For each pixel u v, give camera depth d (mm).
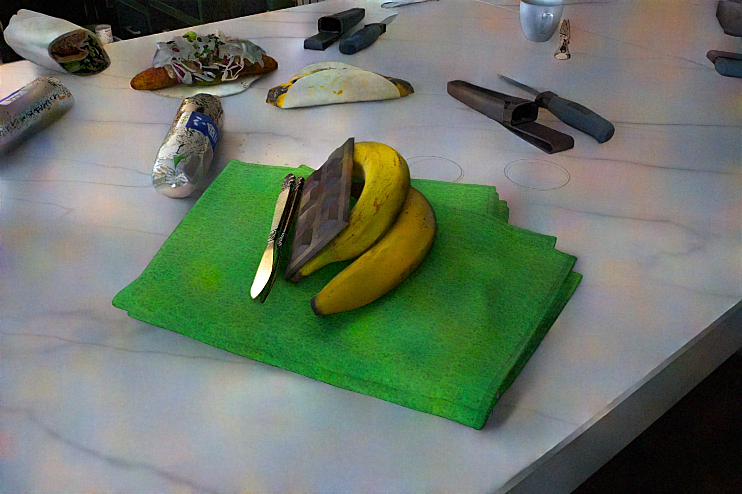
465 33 1055
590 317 478
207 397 414
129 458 375
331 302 418
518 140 725
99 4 3751
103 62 902
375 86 811
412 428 394
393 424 397
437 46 999
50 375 429
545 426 395
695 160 686
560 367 436
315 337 413
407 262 439
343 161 513
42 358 442
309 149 706
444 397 383
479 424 385
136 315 465
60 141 725
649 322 473
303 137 731
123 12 3473
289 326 423
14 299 495
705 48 1001
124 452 379
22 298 496
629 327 469
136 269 527
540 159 687
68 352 447
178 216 594
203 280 461
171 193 611
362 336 418
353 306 423
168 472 368
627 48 997
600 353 447
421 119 771
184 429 393
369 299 426
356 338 416
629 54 973
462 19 1123
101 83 874
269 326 422
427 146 712
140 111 794
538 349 450
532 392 418
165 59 826
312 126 755
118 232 572
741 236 566
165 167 599
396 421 398
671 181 648
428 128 750
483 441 386
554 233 570
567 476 414
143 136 735
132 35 3482
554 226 579
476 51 980
